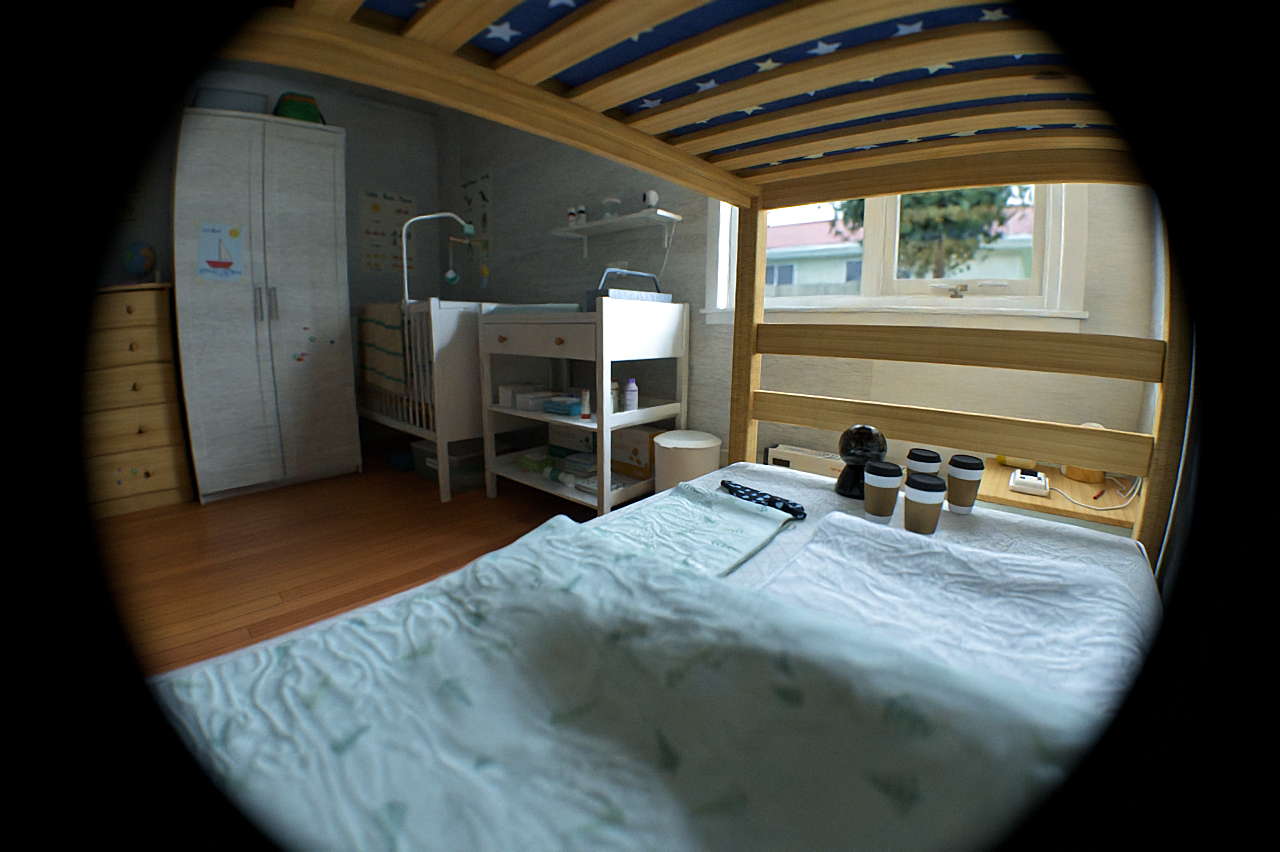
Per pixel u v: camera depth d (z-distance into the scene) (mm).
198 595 1432
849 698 323
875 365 1702
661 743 358
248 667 418
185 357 2092
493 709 405
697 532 807
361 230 3162
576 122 768
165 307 2076
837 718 317
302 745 346
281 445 2497
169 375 2131
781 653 380
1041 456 901
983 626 517
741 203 1192
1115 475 1257
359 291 3216
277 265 2355
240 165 2141
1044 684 401
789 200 1179
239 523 2036
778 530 834
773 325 1254
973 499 894
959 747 273
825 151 935
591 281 2578
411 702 409
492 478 2457
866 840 253
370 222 3198
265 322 2352
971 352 966
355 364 3055
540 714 400
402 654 466
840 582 613
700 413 2227
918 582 617
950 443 1016
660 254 2258
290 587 1546
